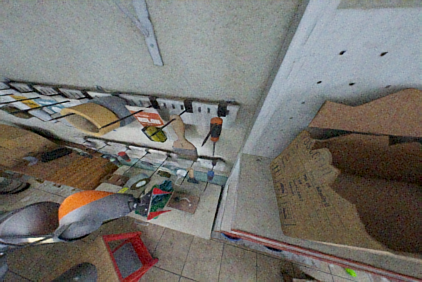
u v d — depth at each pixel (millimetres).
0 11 253
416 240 218
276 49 206
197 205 825
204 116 325
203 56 239
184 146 335
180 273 1059
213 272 1068
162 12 199
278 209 258
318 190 167
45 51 309
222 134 427
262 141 365
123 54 271
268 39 198
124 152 605
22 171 682
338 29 153
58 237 320
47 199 1534
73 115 284
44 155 759
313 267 1105
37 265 1079
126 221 1361
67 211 363
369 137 213
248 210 256
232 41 210
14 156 703
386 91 195
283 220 231
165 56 255
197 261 1120
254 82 258
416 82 179
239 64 237
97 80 350
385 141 215
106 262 713
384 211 257
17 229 343
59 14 234
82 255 734
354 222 118
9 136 695
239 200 272
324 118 206
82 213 367
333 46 167
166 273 1057
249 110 319
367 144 227
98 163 903
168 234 1275
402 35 146
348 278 1056
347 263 406
